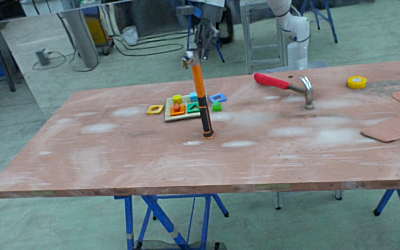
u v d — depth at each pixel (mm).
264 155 1079
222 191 1016
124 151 1226
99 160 1206
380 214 1829
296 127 1174
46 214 2264
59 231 2117
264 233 1852
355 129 1111
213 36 1023
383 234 1727
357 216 1843
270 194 2080
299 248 1741
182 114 1351
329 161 1007
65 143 1339
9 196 1162
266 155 1077
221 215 2007
